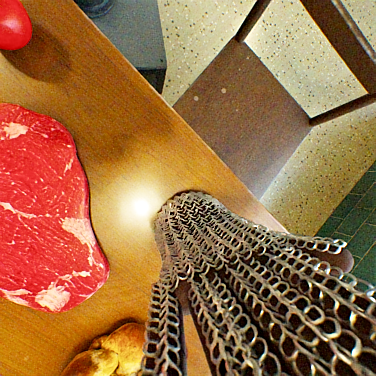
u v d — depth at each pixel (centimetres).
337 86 124.7
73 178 24.3
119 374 24.8
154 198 28.5
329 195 128.1
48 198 23.8
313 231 126.7
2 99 23.8
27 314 25.6
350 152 130.0
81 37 25.3
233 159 62.0
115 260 27.7
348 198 127.6
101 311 27.6
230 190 31.1
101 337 27.0
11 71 23.8
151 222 28.5
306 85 119.6
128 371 24.6
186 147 29.1
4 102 23.8
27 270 23.7
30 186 23.2
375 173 126.6
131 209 27.8
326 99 123.4
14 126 22.7
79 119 25.7
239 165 62.6
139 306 28.8
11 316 25.2
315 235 125.7
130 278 28.3
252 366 7.2
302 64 118.1
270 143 64.7
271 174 65.4
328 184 127.4
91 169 26.3
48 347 26.4
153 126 27.9
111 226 27.3
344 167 129.6
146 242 28.5
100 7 64.5
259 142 63.7
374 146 134.3
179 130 28.7
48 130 23.3
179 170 29.1
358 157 131.8
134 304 28.6
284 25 114.0
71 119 25.5
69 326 26.8
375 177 124.5
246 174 63.3
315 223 126.8
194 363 31.3
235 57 60.3
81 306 27.0
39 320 25.9
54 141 23.5
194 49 102.9
